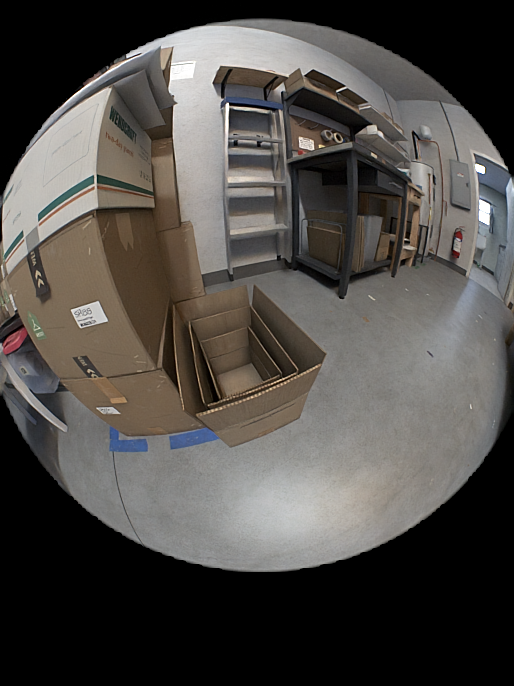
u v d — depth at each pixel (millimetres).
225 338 511
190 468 279
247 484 253
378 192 1063
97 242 137
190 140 733
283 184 975
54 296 125
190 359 393
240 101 567
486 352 328
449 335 572
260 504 196
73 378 183
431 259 1854
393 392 434
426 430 251
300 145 986
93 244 135
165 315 395
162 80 82
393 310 855
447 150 706
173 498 174
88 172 90
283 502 198
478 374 275
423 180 1227
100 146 85
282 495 219
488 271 1565
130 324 200
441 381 381
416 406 349
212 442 365
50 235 94
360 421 380
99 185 113
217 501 196
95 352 190
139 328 226
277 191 1086
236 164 936
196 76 407
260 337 510
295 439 371
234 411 234
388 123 858
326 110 783
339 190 1335
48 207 73
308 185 1205
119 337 199
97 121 52
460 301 820
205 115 663
